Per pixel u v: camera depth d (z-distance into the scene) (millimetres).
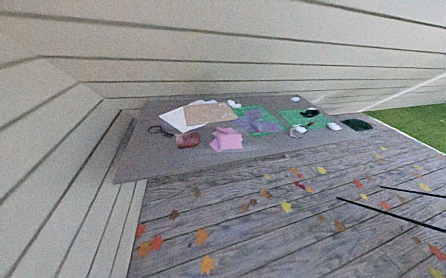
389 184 846
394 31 495
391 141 1222
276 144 386
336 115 1540
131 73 449
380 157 1033
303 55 524
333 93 946
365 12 400
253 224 609
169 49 393
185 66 465
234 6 320
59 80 379
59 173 328
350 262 534
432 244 607
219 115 478
